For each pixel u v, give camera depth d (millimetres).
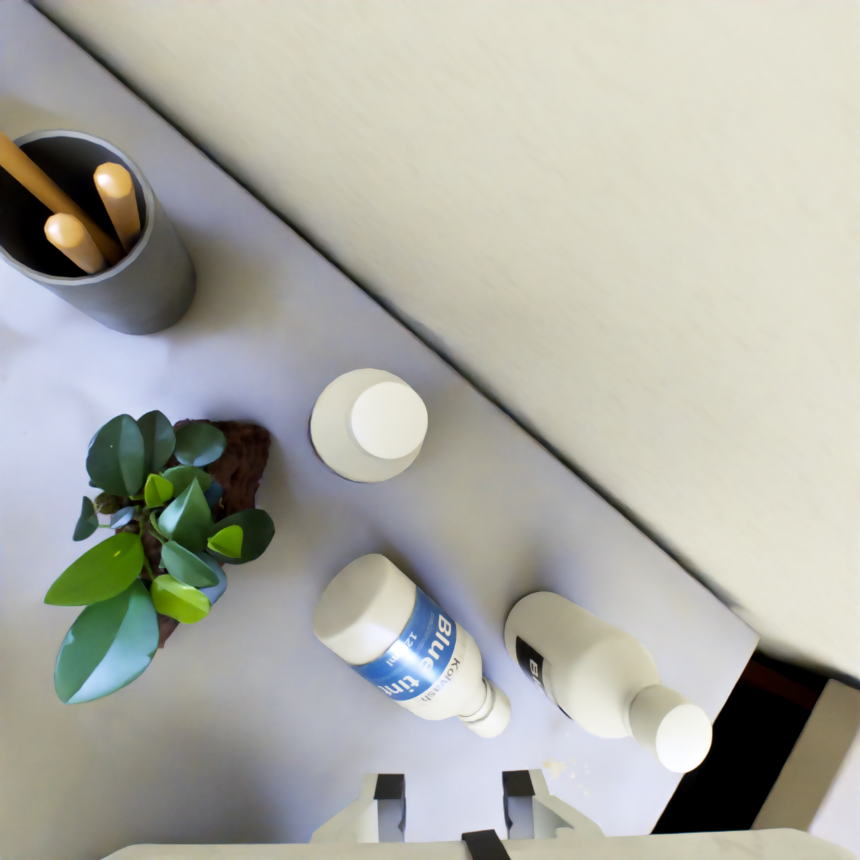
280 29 175
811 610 299
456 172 179
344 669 288
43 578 253
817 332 136
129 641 190
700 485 259
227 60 214
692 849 127
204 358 278
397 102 169
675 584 345
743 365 166
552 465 327
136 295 215
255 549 242
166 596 205
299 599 284
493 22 123
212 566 219
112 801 255
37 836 246
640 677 225
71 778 251
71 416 261
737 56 96
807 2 83
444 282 257
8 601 249
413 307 312
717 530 292
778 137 103
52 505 256
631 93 115
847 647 311
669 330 176
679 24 98
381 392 175
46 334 260
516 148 152
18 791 245
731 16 91
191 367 277
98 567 179
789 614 329
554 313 215
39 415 257
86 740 254
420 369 309
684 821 778
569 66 120
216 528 219
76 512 259
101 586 177
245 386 283
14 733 246
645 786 332
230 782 270
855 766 314
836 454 172
